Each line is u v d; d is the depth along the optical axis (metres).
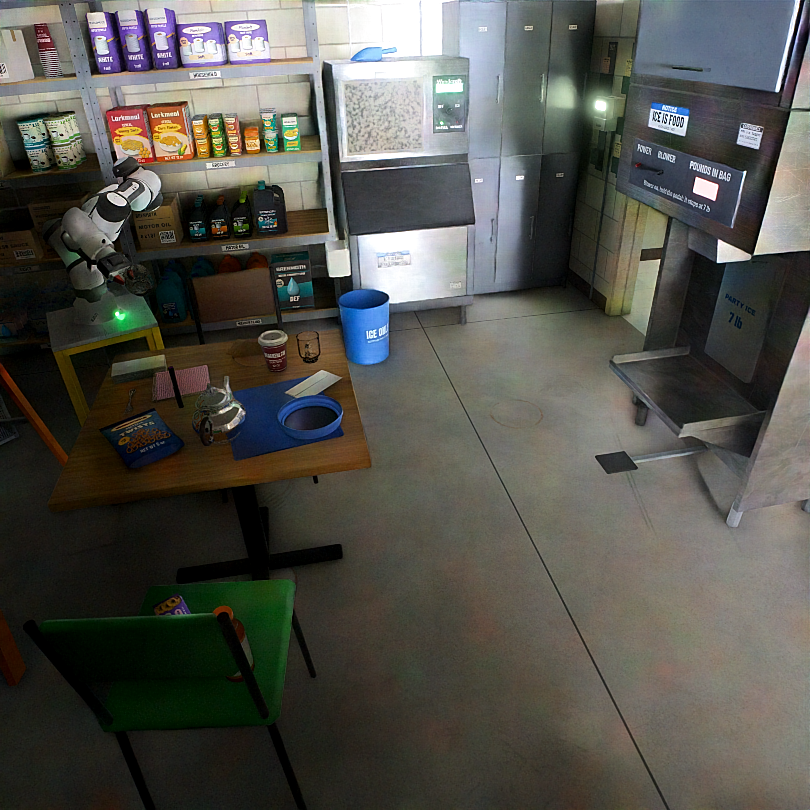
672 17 1.777
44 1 3.218
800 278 1.944
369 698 1.753
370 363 3.486
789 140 1.465
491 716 1.693
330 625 1.977
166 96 3.601
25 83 2.933
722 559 2.153
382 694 1.763
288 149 3.383
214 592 1.538
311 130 3.866
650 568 2.133
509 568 2.160
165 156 3.278
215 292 2.461
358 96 3.187
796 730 1.610
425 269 3.614
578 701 1.720
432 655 1.870
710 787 1.499
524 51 3.473
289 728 1.681
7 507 2.519
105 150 3.168
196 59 3.062
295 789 1.429
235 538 2.332
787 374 1.888
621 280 3.826
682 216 1.902
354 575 2.157
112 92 3.527
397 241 3.489
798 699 1.686
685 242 2.436
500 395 3.159
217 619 1.006
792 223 1.595
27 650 1.914
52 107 3.508
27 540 2.347
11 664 1.780
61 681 1.817
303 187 4.046
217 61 3.092
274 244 3.617
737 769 1.532
